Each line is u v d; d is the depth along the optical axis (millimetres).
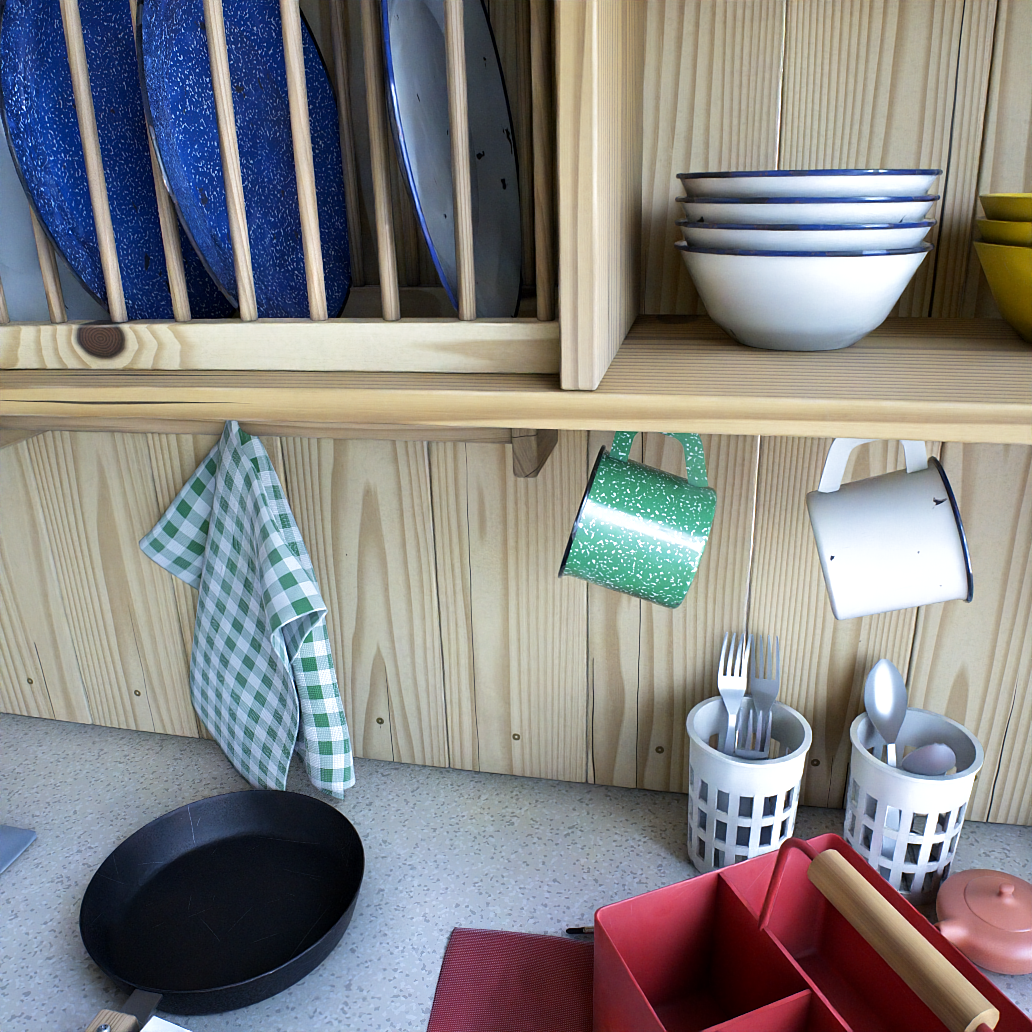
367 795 844
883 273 476
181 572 809
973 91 580
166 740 936
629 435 555
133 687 930
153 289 590
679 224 519
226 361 511
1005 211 489
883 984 579
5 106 455
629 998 509
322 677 723
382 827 800
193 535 786
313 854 764
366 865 755
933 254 622
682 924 585
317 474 791
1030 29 560
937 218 613
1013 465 662
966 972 503
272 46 593
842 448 530
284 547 643
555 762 849
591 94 386
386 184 463
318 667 722
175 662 905
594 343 426
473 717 850
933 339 550
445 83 552
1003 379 440
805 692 767
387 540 800
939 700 743
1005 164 592
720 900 583
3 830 790
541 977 640
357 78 662
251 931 684
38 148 491
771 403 414
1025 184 593
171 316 595
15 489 870
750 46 600
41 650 940
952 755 623
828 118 606
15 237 589
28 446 848
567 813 812
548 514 758
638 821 798
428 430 664
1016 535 680
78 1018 612
